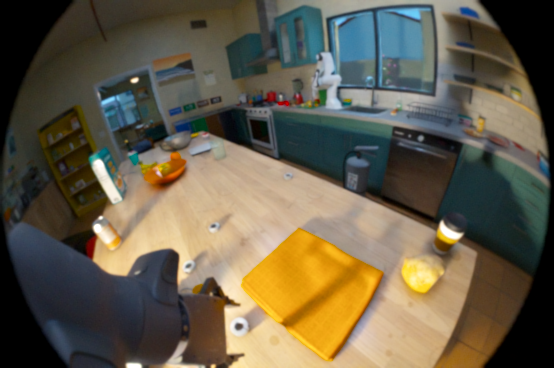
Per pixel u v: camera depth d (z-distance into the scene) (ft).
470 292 2.695
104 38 6.003
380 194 6.259
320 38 6.617
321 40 6.689
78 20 3.254
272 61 8.702
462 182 3.604
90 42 5.836
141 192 2.920
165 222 2.097
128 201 2.712
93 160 2.254
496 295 2.177
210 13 9.525
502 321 1.458
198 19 9.306
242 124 12.261
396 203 5.857
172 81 10.205
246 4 8.945
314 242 1.511
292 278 1.263
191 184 2.870
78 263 0.276
